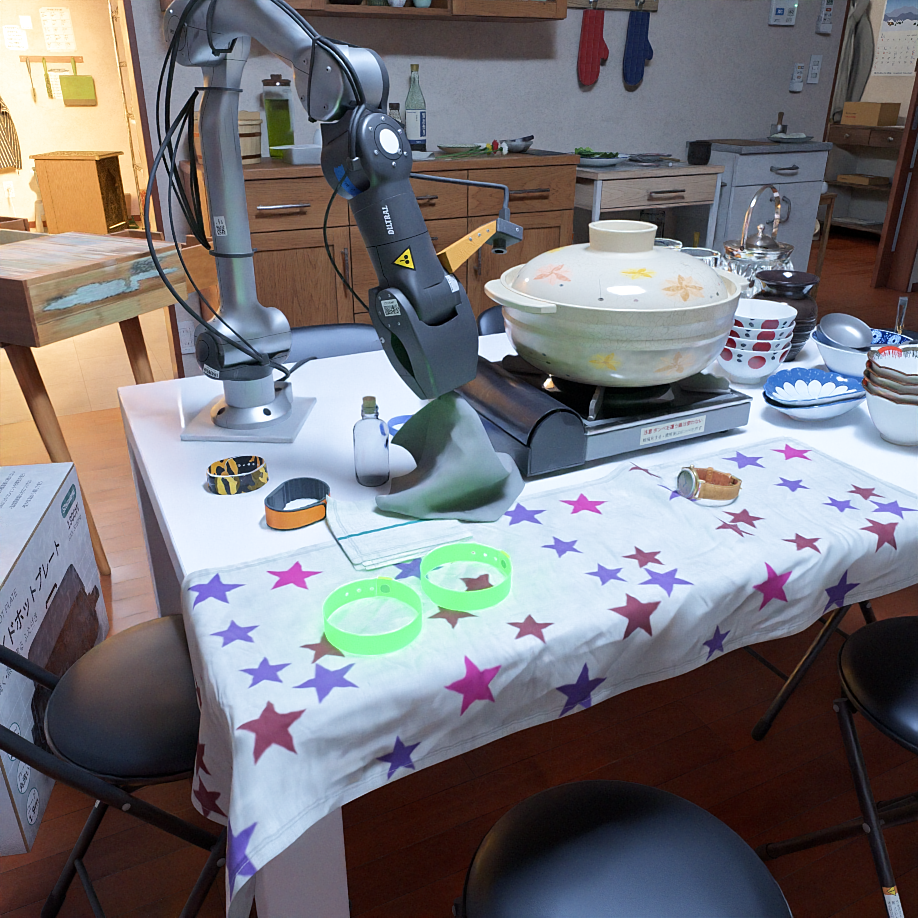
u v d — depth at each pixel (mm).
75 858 1195
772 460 1001
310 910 683
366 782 627
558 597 737
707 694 1656
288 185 2588
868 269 5294
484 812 1389
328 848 665
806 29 3729
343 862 679
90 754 920
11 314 1702
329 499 861
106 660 1050
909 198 4603
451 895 1249
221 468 952
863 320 4190
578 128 3410
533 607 723
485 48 3109
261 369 1060
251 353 1032
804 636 1828
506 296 979
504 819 841
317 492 903
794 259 3766
